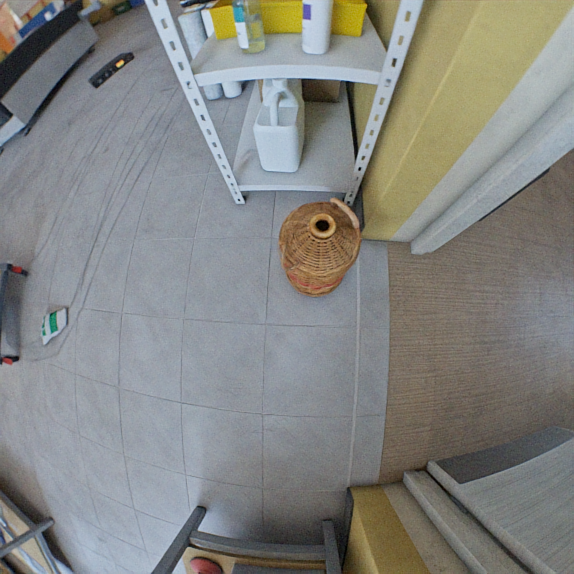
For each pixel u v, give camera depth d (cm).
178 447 69.8
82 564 46.0
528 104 19.9
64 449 65.7
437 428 70.9
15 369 72.1
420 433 70.8
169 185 89.6
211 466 68.7
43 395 70.6
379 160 56.4
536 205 89.5
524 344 75.9
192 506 64.6
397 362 76.0
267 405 73.6
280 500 66.3
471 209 47.8
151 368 75.4
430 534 37.1
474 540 27.1
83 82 122.7
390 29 33.8
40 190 94.6
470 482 48.1
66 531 52.2
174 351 76.7
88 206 89.3
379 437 71.0
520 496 33.0
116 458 67.3
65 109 113.9
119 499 62.7
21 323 77.5
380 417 72.4
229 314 79.2
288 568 43.5
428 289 80.7
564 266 82.8
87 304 79.8
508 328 77.4
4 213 93.8
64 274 82.6
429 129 32.5
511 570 14.3
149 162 92.8
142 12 171.1
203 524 62.8
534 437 62.4
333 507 65.5
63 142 102.7
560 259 83.6
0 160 112.2
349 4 27.6
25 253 85.7
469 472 53.7
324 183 75.2
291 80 60.8
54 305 79.6
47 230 87.9
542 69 13.1
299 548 48.8
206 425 71.9
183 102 101.4
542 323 77.4
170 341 77.4
